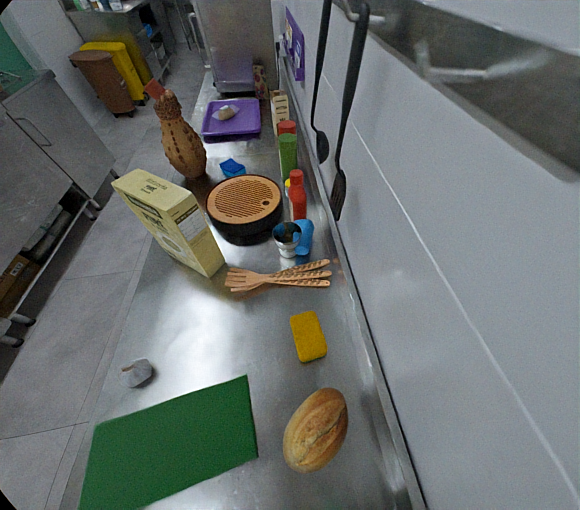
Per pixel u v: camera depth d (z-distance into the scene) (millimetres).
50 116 1735
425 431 334
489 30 162
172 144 850
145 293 665
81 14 2956
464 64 183
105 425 483
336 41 505
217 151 1125
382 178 367
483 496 239
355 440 470
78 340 1436
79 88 2978
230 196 837
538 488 180
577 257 136
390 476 427
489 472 226
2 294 1429
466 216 210
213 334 596
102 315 1529
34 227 1520
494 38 159
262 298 657
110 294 1619
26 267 1557
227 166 1001
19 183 1473
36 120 1632
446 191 231
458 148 209
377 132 363
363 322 514
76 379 1311
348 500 422
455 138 211
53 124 1747
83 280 1687
